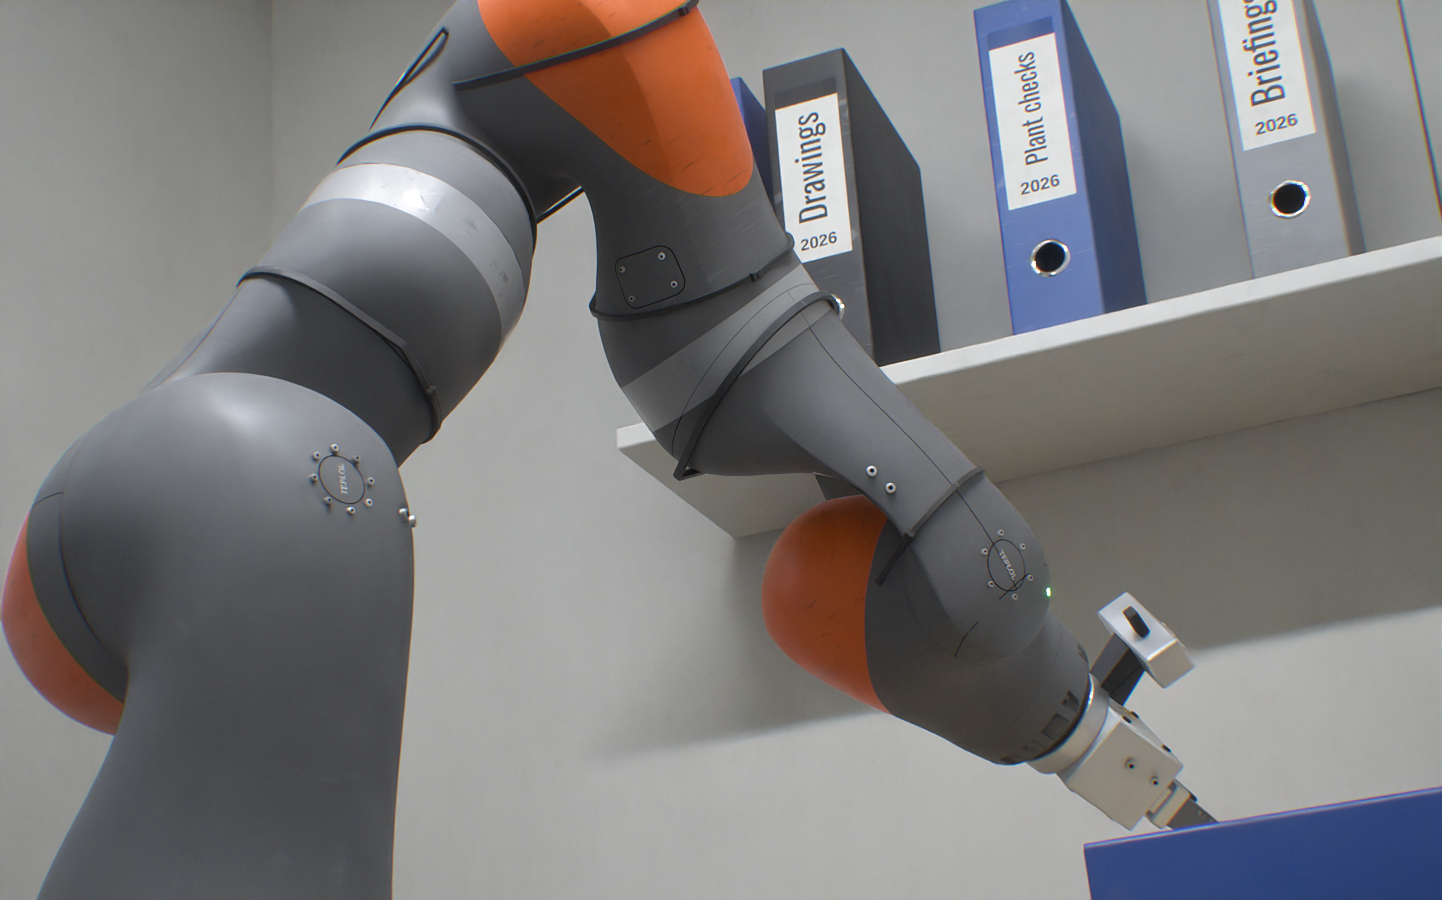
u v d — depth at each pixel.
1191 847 1.178
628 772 2.323
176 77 2.595
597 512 2.430
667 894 2.266
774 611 1.536
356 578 1.167
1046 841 2.140
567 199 1.541
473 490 2.496
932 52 2.449
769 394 1.484
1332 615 2.105
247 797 1.121
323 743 1.143
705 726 2.307
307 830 1.132
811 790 2.243
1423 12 2.254
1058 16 2.107
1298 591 2.124
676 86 1.452
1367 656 2.082
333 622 1.154
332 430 1.198
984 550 1.478
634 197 1.463
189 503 1.156
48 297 2.300
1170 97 2.328
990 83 2.112
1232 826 1.173
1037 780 2.161
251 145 2.710
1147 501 2.205
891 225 2.227
